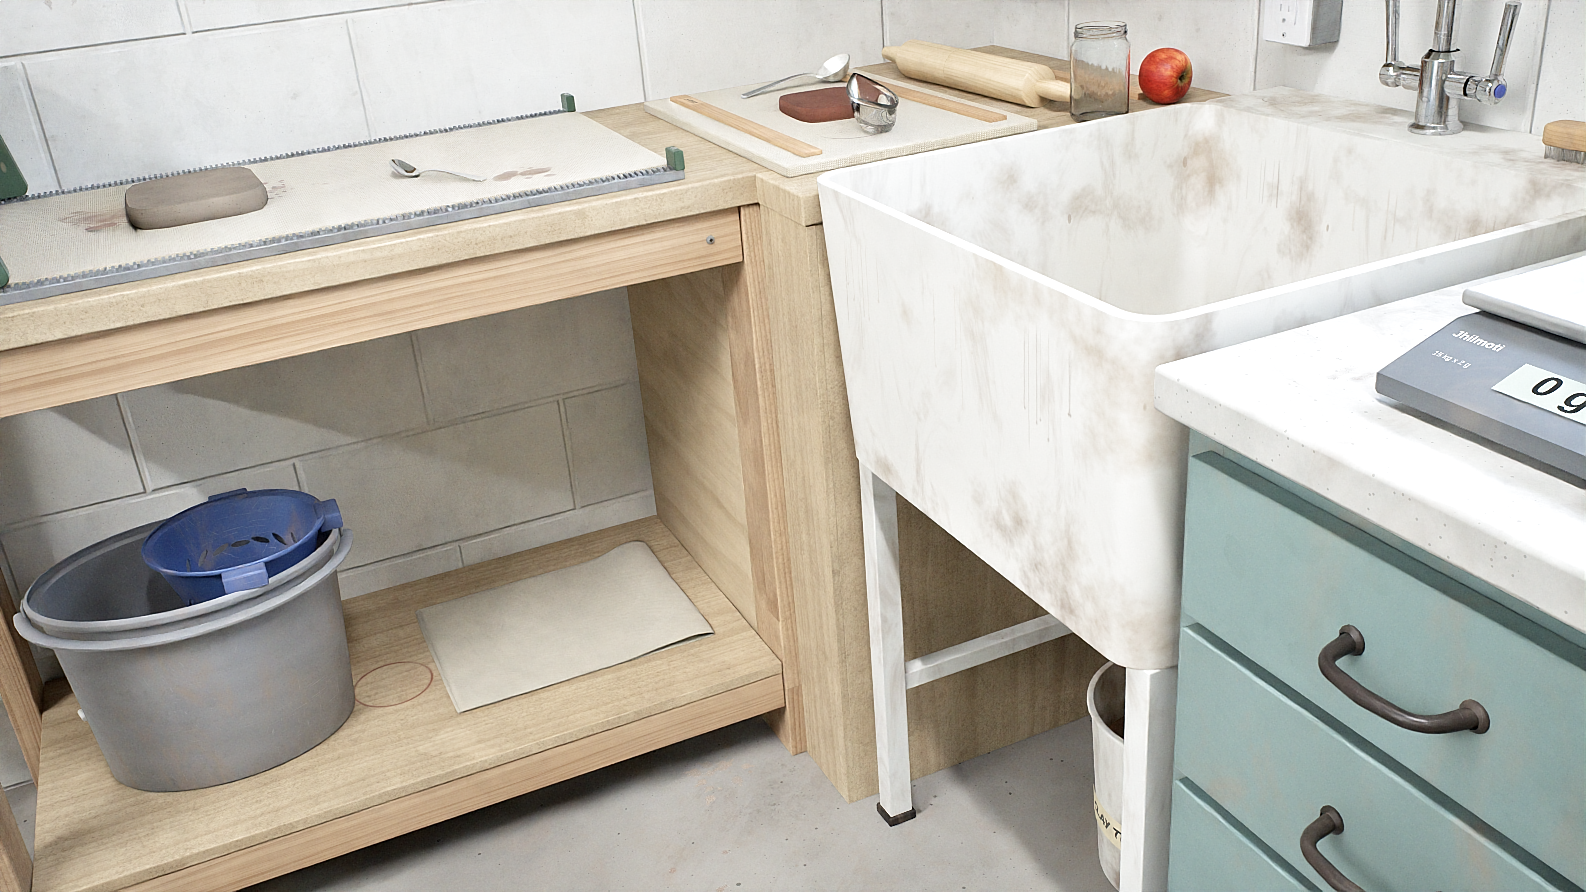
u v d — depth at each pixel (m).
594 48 2.026
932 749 1.907
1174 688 1.201
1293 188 1.566
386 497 2.138
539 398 2.185
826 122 1.785
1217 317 1.042
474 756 1.775
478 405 2.147
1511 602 0.806
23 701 1.921
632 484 2.310
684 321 1.949
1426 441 0.870
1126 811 1.270
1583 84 1.366
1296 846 1.012
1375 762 0.917
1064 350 1.122
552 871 1.804
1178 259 1.731
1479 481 0.818
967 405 1.307
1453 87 1.417
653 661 1.941
